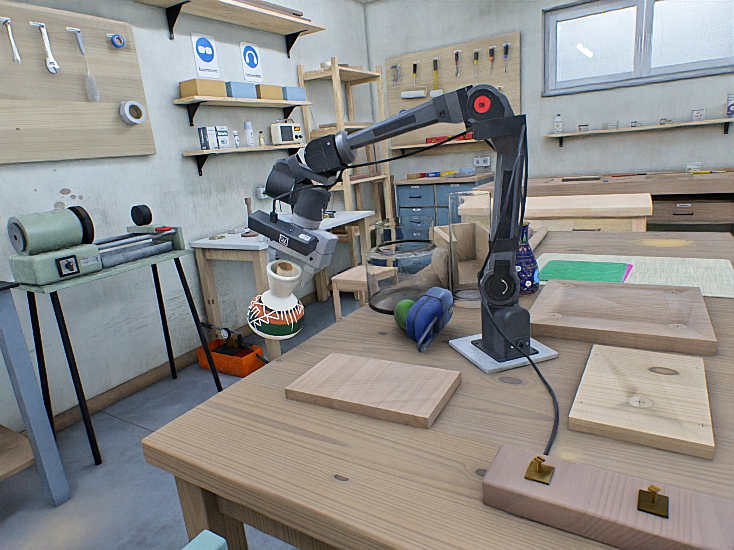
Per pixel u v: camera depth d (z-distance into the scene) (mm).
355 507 506
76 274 2021
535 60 3816
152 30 2672
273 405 730
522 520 468
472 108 710
